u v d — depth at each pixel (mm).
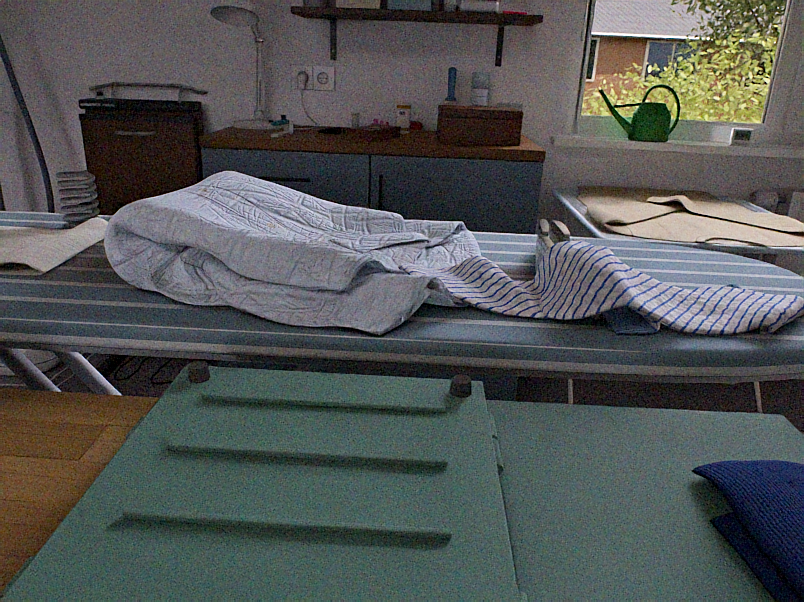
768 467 372
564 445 416
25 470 392
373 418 410
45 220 845
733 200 2100
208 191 698
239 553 294
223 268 589
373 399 433
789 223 1674
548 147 2150
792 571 296
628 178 2175
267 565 287
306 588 276
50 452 411
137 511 312
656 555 323
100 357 2379
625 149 2072
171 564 286
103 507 320
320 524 309
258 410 414
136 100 2119
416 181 1780
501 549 303
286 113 2149
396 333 534
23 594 265
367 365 550
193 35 2069
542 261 645
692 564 318
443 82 2088
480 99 2010
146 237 582
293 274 562
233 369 467
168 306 572
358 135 1777
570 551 324
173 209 572
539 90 2083
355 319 536
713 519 343
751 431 440
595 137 2130
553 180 2190
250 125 1977
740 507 337
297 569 286
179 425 394
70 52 2106
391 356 531
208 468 354
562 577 307
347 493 338
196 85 2128
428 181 1779
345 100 2124
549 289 601
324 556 294
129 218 570
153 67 2112
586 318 582
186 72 2114
